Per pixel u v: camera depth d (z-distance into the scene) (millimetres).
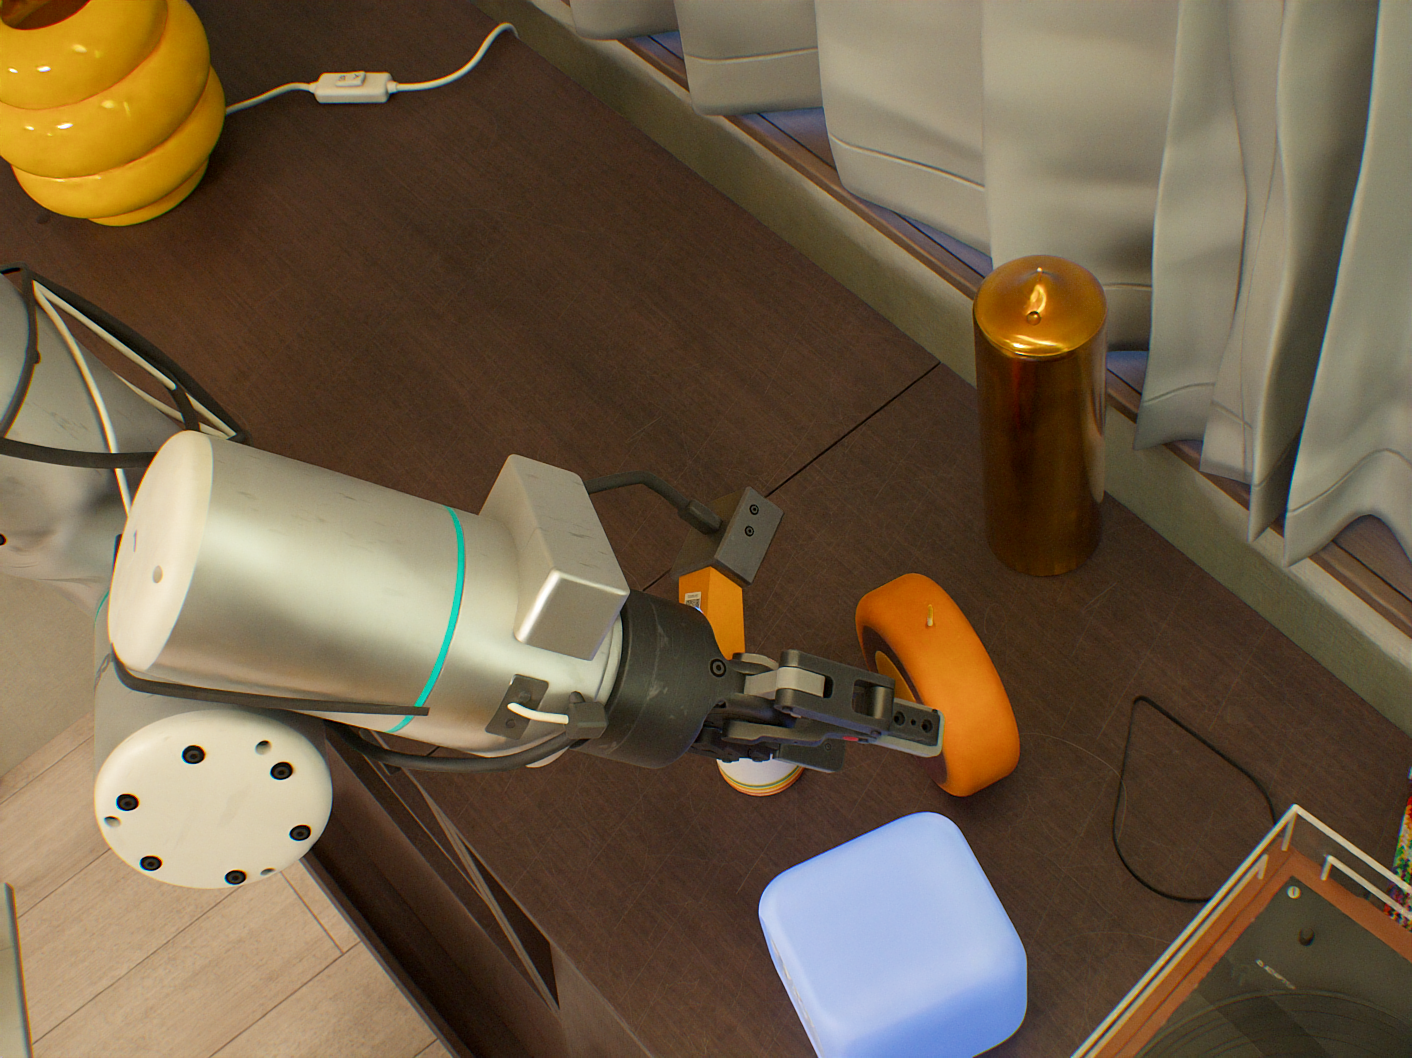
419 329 1307
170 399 1308
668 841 1059
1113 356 1182
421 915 2001
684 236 1318
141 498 762
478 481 1224
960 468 1171
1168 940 979
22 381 770
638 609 826
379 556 749
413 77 1461
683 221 1326
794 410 1216
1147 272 1112
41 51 1269
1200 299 1010
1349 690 1043
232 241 1389
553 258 1326
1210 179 944
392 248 1357
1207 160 932
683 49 1302
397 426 1261
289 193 1408
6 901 1224
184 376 879
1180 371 1058
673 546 1171
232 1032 1996
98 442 801
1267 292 928
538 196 1363
